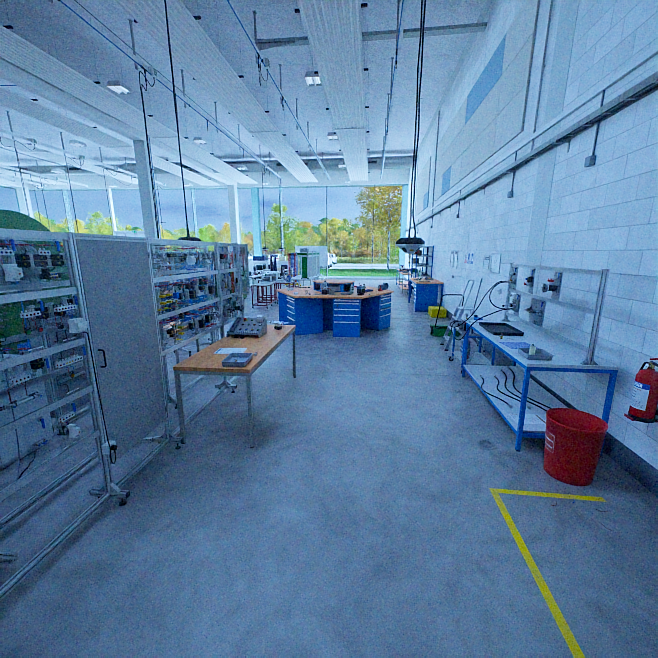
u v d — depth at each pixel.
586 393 3.526
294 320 7.633
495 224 6.216
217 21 7.863
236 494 2.675
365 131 12.026
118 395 2.603
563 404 3.781
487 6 7.146
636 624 1.781
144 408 2.905
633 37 3.075
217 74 8.178
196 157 15.415
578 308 3.194
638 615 1.824
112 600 1.887
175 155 15.671
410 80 10.484
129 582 1.984
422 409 4.102
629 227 3.014
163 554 2.159
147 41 8.636
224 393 4.565
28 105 10.115
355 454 3.193
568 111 3.945
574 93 3.917
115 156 18.998
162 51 9.045
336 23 6.410
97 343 2.392
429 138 14.001
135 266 2.750
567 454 2.756
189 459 3.125
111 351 2.521
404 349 6.610
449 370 5.446
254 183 21.024
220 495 2.665
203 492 2.699
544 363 3.060
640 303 2.867
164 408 3.187
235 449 3.277
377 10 7.495
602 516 2.477
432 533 2.311
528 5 5.130
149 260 2.923
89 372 2.364
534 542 2.250
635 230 2.946
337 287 8.237
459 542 2.242
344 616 1.794
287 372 5.352
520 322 4.814
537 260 4.611
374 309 8.123
